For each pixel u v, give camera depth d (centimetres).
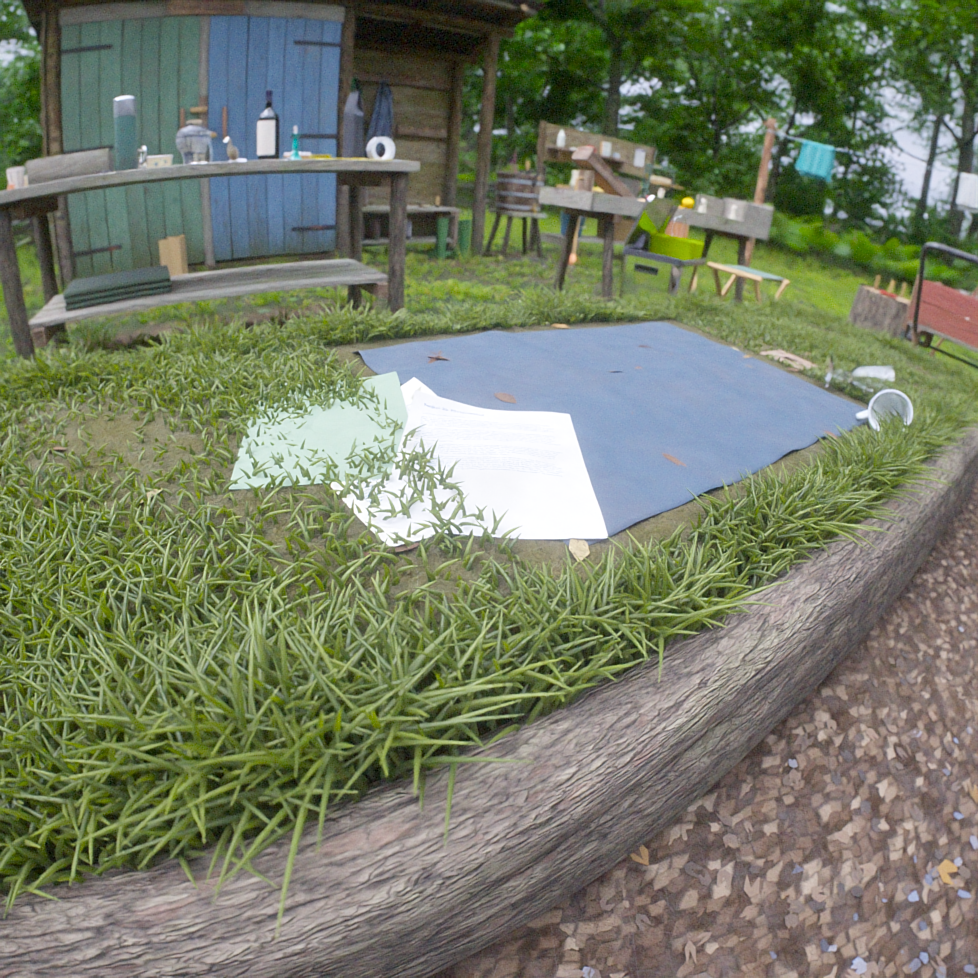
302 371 73.7
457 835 25.6
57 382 67.5
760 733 57.8
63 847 18.8
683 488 56.3
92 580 33.4
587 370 87.8
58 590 35.0
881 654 78.6
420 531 45.8
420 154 427.7
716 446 66.0
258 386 69.1
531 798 28.1
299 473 53.5
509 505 51.4
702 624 41.1
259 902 20.5
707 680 36.7
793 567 48.8
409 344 93.3
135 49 226.1
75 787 20.5
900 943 35.6
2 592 31.8
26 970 13.3
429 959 34.1
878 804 53.4
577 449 62.7
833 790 56.5
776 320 146.2
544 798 28.3
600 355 97.8
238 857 22.5
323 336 90.9
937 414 83.9
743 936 41.0
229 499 48.7
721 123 2511.9
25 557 34.8
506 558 44.7
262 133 190.5
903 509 61.5
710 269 585.2
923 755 59.1
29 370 66.7
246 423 61.3
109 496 47.0
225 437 57.1
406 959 28.0
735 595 44.4
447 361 86.9
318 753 24.0
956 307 194.1
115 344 198.6
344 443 59.2
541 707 32.5
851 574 49.2
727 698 37.0
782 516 48.4
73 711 22.8
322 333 90.3
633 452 63.6
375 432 61.9
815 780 58.3
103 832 17.5
